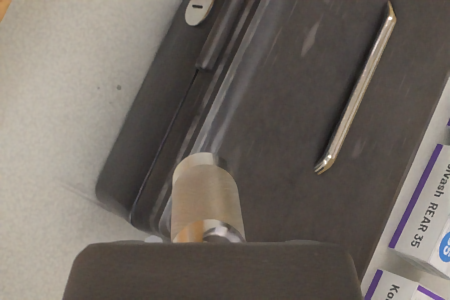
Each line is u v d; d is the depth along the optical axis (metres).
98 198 0.522
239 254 0.104
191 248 0.104
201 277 0.098
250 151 0.500
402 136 0.589
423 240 0.713
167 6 0.535
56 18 0.485
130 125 0.522
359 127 0.559
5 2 0.394
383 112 0.571
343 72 0.538
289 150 0.521
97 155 0.522
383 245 0.726
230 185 0.234
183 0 0.540
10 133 0.480
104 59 0.512
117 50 0.517
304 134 0.527
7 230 0.491
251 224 0.512
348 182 0.562
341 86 0.540
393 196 0.597
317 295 0.097
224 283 0.097
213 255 0.103
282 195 0.524
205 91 0.488
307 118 0.525
